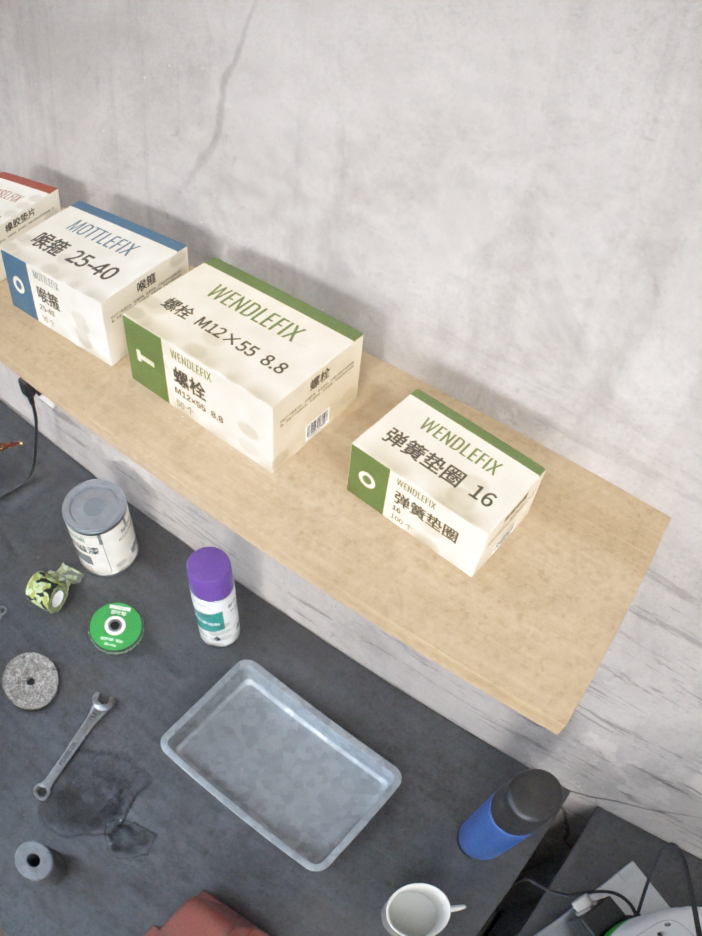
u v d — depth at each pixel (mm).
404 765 1006
